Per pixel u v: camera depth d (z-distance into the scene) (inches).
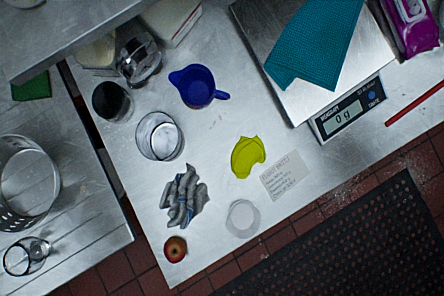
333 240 81.17
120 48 42.74
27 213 45.71
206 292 81.04
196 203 44.95
